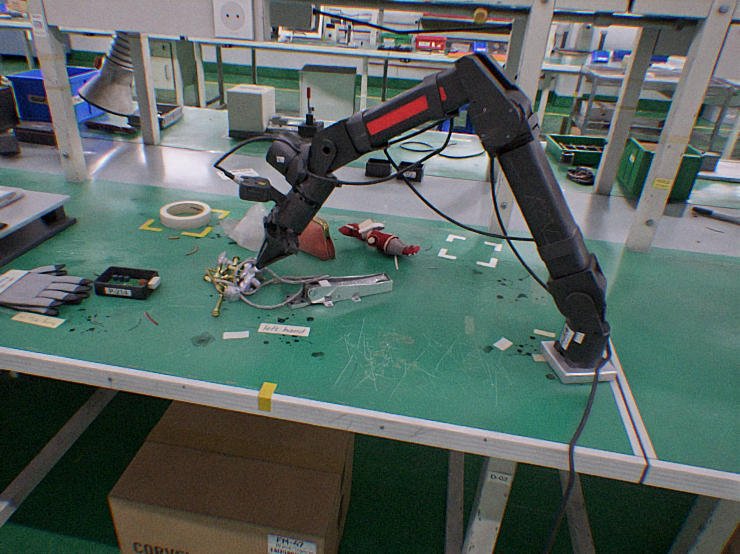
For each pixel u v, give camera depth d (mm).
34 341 782
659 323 914
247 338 815
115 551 1345
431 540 1417
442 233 1194
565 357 772
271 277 982
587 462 654
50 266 942
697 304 978
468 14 1181
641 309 952
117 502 1109
